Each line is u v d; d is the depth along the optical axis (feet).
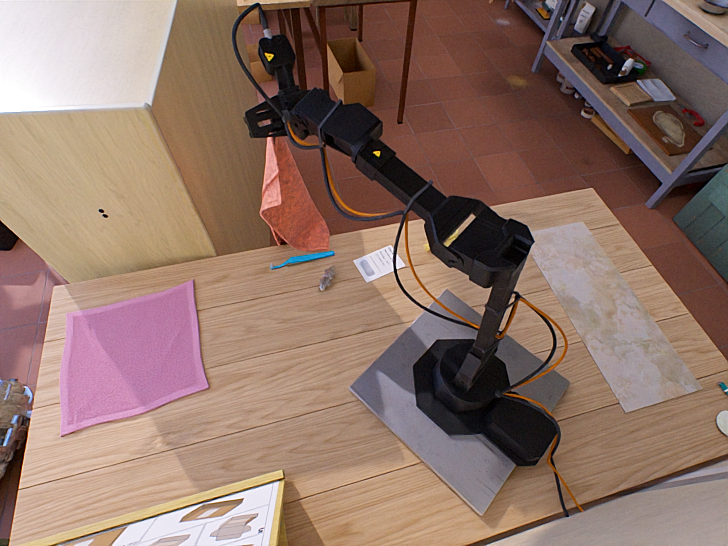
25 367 5.602
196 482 2.481
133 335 2.969
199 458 2.555
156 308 3.097
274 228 3.046
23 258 6.569
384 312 3.189
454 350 2.677
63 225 2.908
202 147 3.316
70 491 2.423
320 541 2.346
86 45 2.636
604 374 2.986
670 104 8.446
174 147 2.645
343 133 1.831
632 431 2.776
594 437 2.742
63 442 2.567
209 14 4.059
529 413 2.565
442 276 3.404
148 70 2.516
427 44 10.867
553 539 1.805
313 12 11.533
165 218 2.999
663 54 8.944
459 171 8.197
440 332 3.042
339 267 3.403
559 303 3.313
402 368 2.873
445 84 9.873
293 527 2.378
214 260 3.381
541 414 2.565
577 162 8.524
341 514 2.425
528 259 3.546
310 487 2.496
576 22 10.159
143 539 2.066
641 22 9.291
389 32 11.120
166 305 3.117
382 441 2.663
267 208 2.663
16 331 5.883
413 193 1.787
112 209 2.851
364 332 3.089
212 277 3.290
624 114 8.172
